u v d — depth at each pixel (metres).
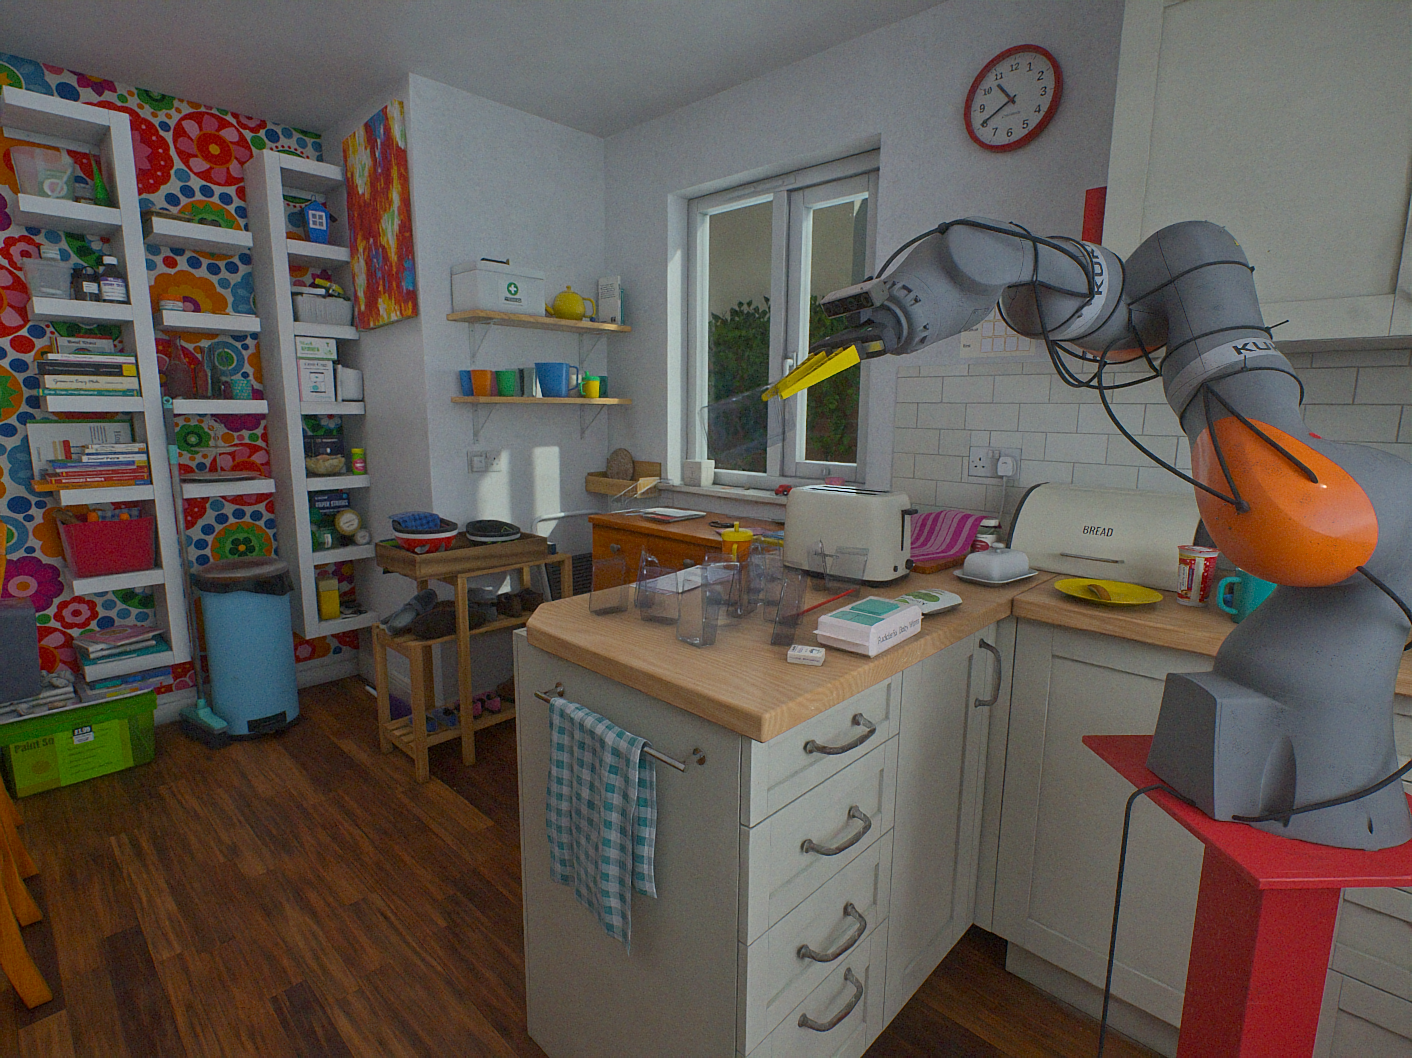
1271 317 1.326
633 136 2.912
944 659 1.330
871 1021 1.289
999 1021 1.498
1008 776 1.518
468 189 2.641
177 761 2.550
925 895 1.418
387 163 2.547
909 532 1.546
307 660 3.230
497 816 2.227
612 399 2.965
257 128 2.854
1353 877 0.745
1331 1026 1.182
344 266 3.005
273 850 2.049
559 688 1.220
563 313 2.828
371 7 2.044
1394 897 1.110
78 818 2.197
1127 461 1.803
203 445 2.850
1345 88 1.229
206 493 2.661
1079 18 1.772
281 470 2.928
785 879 1.039
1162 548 1.497
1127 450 1.800
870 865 1.213
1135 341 1.078
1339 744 0.803
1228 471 0.832
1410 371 1.436
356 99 2.666
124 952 1.665
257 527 3.022
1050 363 1.903
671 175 2.790
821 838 1.099
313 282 3.064
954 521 1.804
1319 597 0.858
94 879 1.918
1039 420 1.938
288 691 2.807
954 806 1.472
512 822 2.196
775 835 0.993
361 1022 1.483
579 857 1.152
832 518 1.525
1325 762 0.806
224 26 2.155
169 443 2.521
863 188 2.372
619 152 2.981
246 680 2.680
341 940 1.708
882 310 0.881
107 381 2.413
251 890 1.880
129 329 2.506
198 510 2.864
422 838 2.111
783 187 2.565
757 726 0.881
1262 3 1.291
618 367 3.140
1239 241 1.352
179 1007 1.516
